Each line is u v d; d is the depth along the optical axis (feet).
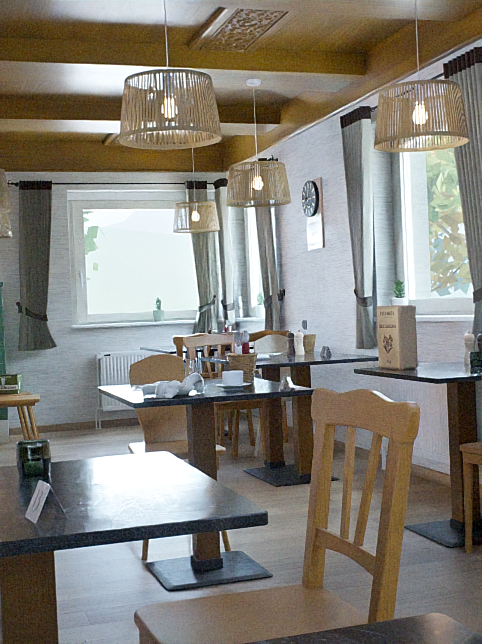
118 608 11.008
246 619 5.982
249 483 18.479
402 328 14.060
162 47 18.311
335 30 17.968
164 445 13.911
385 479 5.725
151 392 11.368
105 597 11.458
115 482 5.732
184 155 29.264
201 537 12.246
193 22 17.081
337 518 15.134
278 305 25.152
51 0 15.556
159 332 29.120
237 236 29.565
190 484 5.559
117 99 22.962
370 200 19.333
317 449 6.690
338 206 21.521
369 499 6.039
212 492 5.287
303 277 23.803
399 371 13.769
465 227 15.655
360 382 20.821
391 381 18.657
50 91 21.847
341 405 6.458
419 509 15.527
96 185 28.508
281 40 18.484
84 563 13.067
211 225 26.815
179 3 14.556
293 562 12.654
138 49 18.163
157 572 12.311
